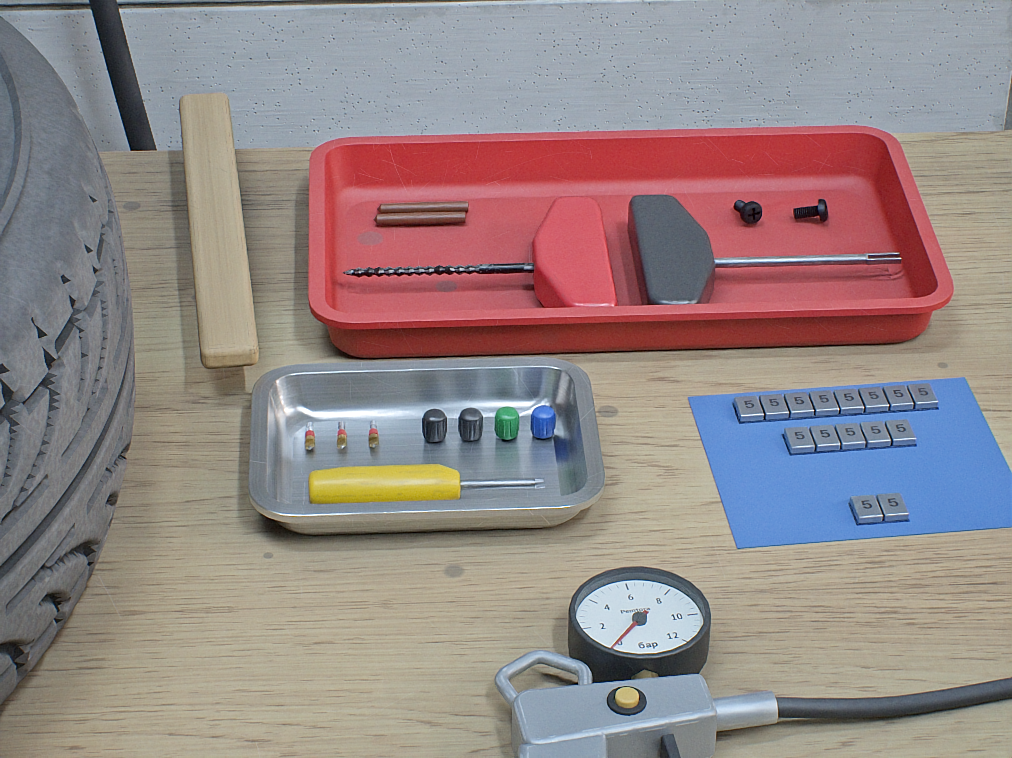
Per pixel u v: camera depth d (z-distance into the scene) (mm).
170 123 1358
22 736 947
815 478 1083
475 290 1201
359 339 1142
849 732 953
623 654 953
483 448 1096
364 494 1045
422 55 1344
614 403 1129
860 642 996
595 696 932
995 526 1057
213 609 1009
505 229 1247
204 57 1336
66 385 914
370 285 1203
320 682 974
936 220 1261
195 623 1002
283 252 1231
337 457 1090
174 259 1225
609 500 1070
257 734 949
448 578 1026
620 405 1127
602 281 1164
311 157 1248
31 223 932
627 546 1044
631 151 1271
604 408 1125
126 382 994
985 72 1373
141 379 1141
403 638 995
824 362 1157
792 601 1016
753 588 1023
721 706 937
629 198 1272
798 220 1256
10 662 919
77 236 944
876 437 1101
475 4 1328
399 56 1343
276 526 1053
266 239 1241
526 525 1047
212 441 1102
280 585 1022
